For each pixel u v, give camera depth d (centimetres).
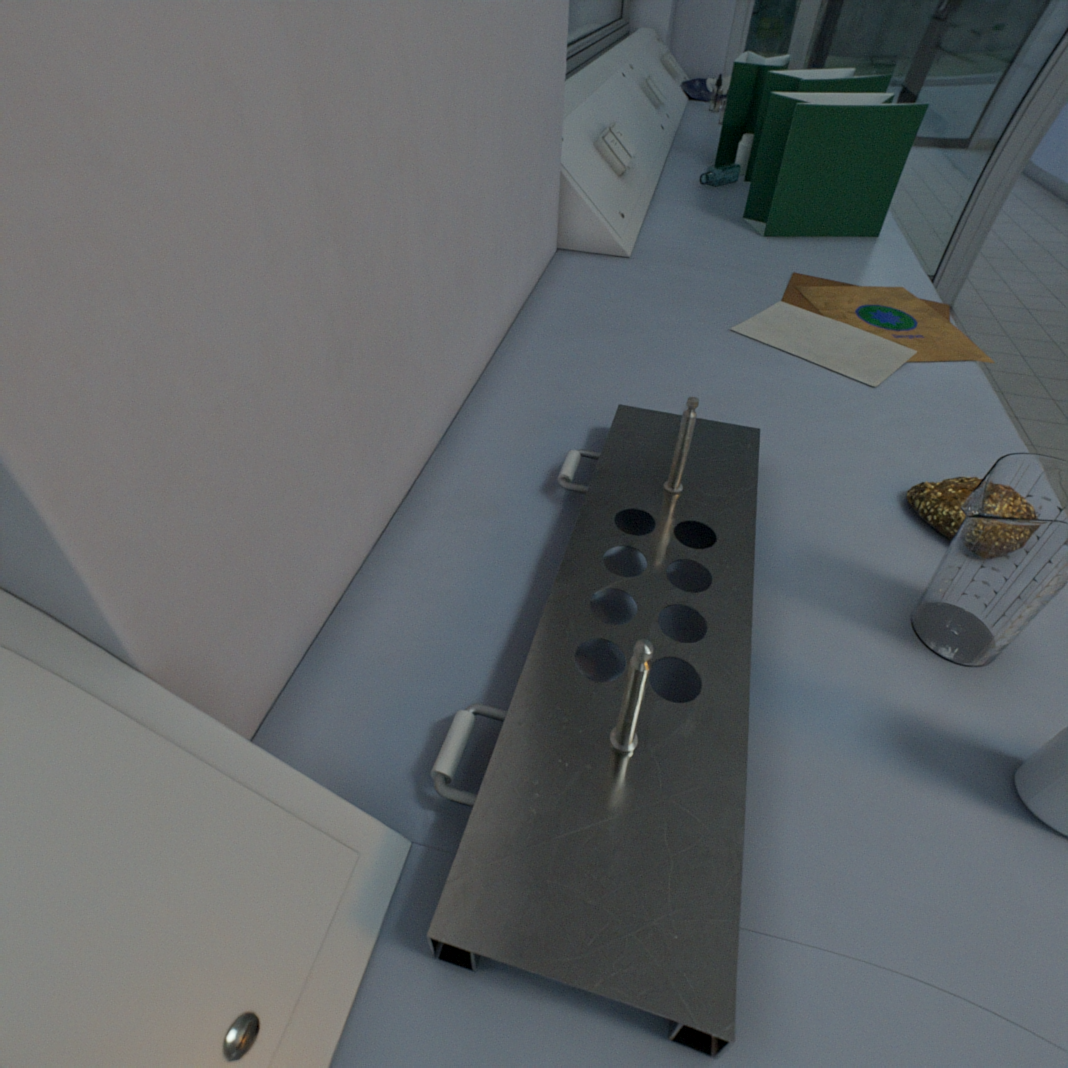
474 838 36.6
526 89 81.7
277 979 31.7
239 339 36.2
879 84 145.2
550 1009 34.2
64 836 28.6
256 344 37.8
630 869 35.7
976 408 83.0
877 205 128.4
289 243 39.1
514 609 54.4
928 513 64.2
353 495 53.7
